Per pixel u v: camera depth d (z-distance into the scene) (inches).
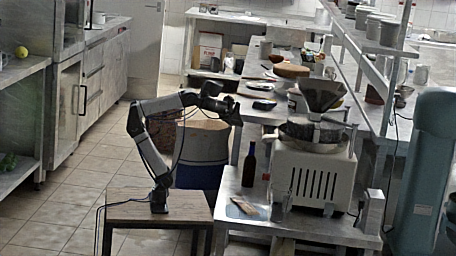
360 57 153.29
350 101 144.25
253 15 298.09
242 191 112.88
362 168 142.97
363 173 140.79
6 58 135.71
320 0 216.68
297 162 105.09
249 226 100.25
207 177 157.84
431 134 101.55
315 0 299.87
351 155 104.35
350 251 148.09
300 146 105.23
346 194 105.90
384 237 115.68
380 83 124.89
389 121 124.51
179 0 304.85
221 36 293.26
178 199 103.99
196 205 102.49
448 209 107.90
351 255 146.18
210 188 159.07
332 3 205.19
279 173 105.85
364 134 121.78
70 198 158.64
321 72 171.17
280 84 153.53
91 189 165.57
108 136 209.33
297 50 208.94
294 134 107.45
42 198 156.77
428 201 104.69
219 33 293.11
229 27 306.42
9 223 142.01
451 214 106.80
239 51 292.87
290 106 127.02
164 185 99.11
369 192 101.33
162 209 98.57
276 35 210.64
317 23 290.88
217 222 100.50
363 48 113.93
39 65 145.57
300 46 210.98
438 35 276.49
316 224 102.85
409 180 105.00
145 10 246.26
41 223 143.78
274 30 210.25
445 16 297.21
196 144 155.29
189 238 145.00
